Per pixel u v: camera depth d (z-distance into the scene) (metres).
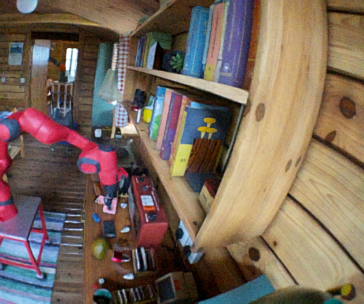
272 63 0.194
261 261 0.320
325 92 0.230
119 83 1.490
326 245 0.161
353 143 0.159
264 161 0.248
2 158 0.802
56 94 6.137
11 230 0.829
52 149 2.888
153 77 1.411
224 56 0.309
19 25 2.740
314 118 0.248
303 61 0.203
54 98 6.166
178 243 0.771
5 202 0.870
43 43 3.423
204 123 0.485
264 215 0.309
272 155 0.248
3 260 0.881
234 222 0.288
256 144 0.232
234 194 0.258
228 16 0.289
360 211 0.106
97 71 2.465
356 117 0.153
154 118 0.742
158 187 1.123
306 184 0.262
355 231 0.100
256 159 0.242
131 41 1.316
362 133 0.137
